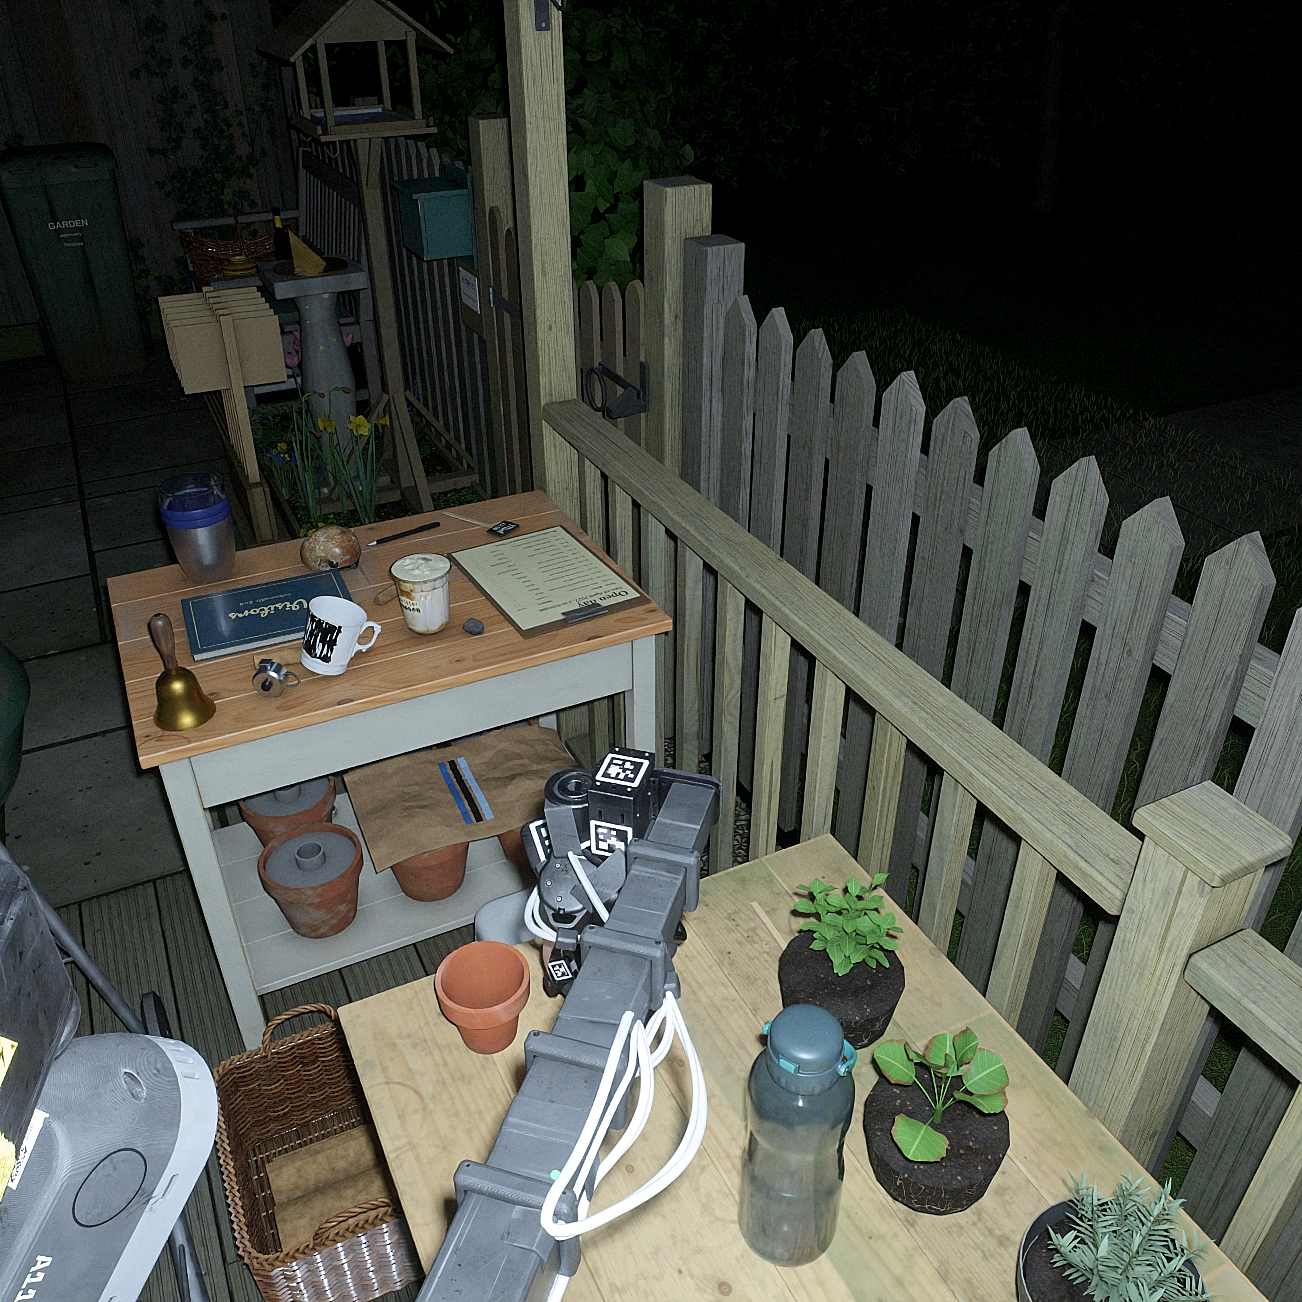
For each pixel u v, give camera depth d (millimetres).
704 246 2053
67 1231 352
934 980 1178
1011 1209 964
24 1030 318
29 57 4701
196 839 1625
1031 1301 785
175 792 1573
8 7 4590
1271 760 1238
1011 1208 965
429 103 5456
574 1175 546
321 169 4551
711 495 2316
